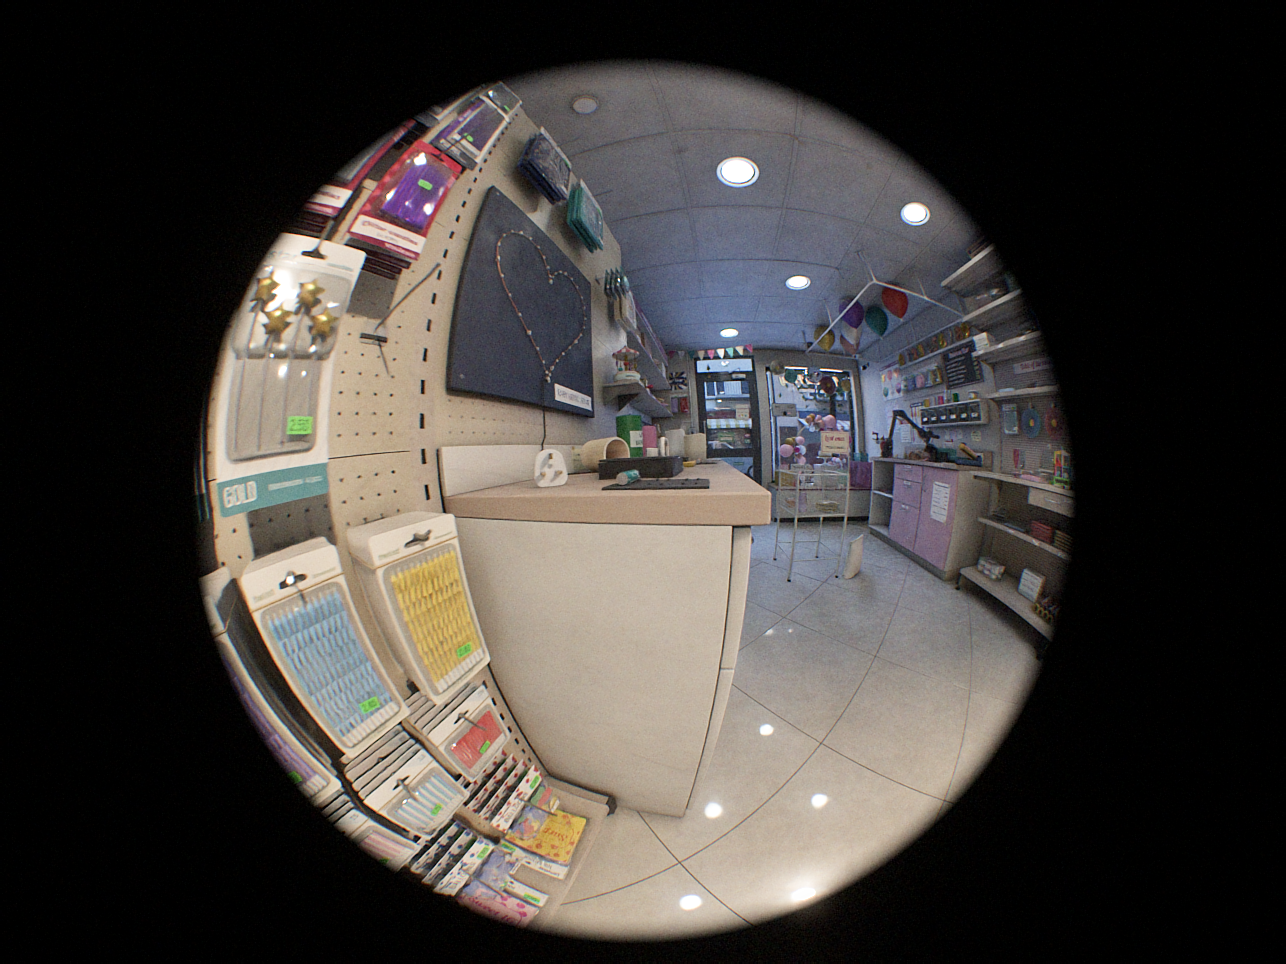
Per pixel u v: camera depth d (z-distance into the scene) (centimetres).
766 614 136.1
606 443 59.2
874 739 39.7
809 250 109.2
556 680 32.7
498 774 23.8
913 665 60.1
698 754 28.8
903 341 163.0
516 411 48.3
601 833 31.8
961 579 85.6
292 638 5.9
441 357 29.6
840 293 149.6
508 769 26.2
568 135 35.8
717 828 30.7
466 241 26.1
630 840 29.7
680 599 24.9
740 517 22.0
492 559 31.3
